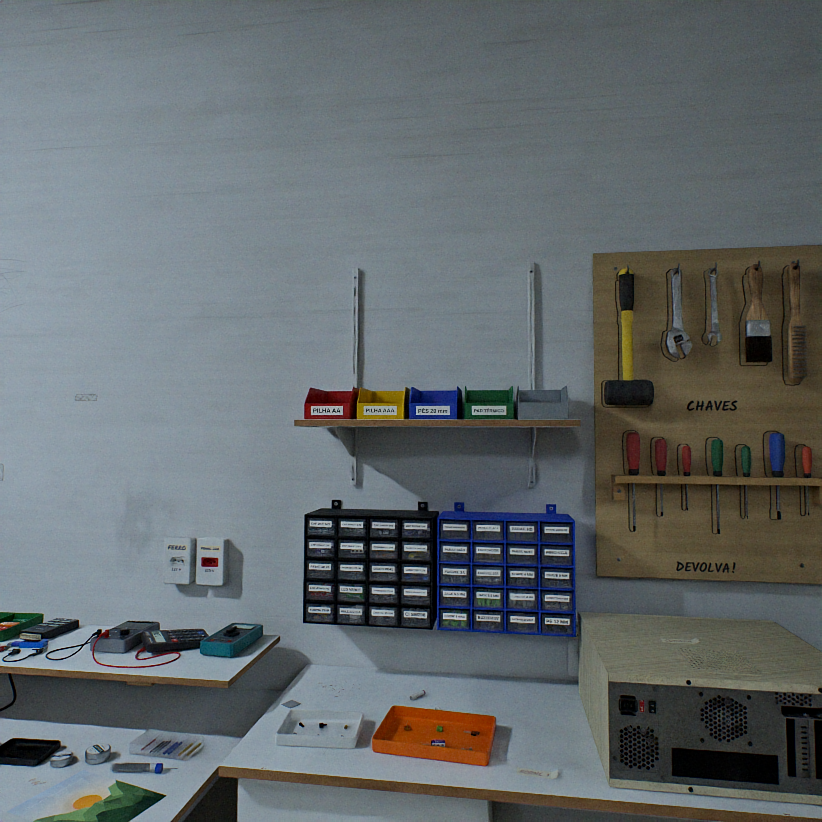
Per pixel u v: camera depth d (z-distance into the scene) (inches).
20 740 50.56
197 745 49.96
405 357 61.97
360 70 64.30
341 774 41.28
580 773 41.59
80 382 67.10
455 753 42.78
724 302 56.67
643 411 57.20
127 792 43.87
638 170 59.59
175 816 41.25
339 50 64.76
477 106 62.27
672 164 59.16
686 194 58.82
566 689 55.76
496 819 58.31
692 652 44.40
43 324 68.14
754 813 37.28
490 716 47.99
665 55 59.80
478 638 59.44
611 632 49.07
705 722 39.34
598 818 56.99
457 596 54.66
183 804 42.51
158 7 68.15
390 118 63.54
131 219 67.25
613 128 60.16
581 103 60.75
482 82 62.32
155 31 68.05
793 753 42.89
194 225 66.12
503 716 50.18
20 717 55.68
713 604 56.52
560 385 59.59
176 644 55.82
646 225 59.21
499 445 60.13
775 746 38.58
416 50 63.52
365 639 61.04
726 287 56.71
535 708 51.73
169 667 52.09
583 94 60.76
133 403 66.05
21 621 63.04
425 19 63.56
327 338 63.27
